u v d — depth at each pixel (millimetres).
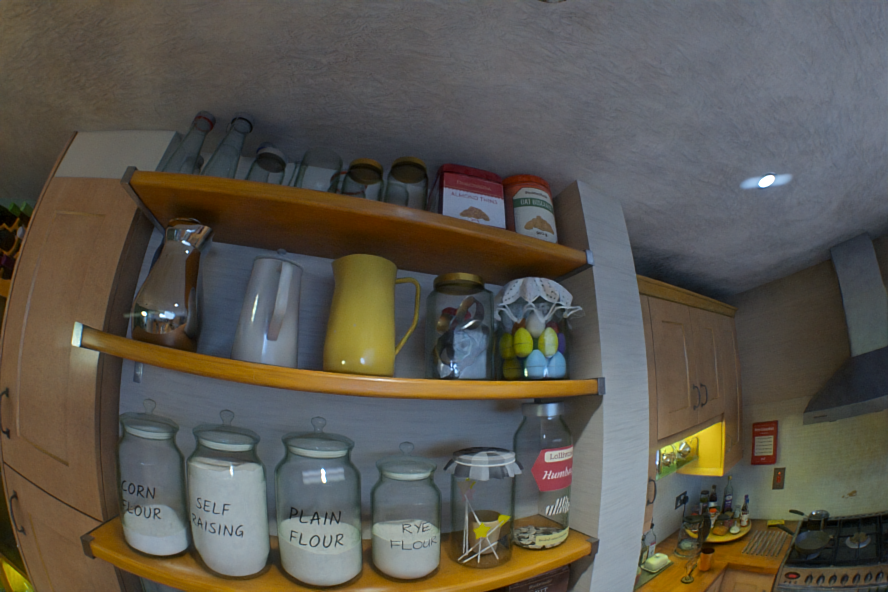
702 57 332
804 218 670
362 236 559
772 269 1144
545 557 438
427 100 527
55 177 309
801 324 1080
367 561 421
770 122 394
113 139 410
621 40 357
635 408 604
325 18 344
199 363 326
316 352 595
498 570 407
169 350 312
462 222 547
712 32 278
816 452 781
